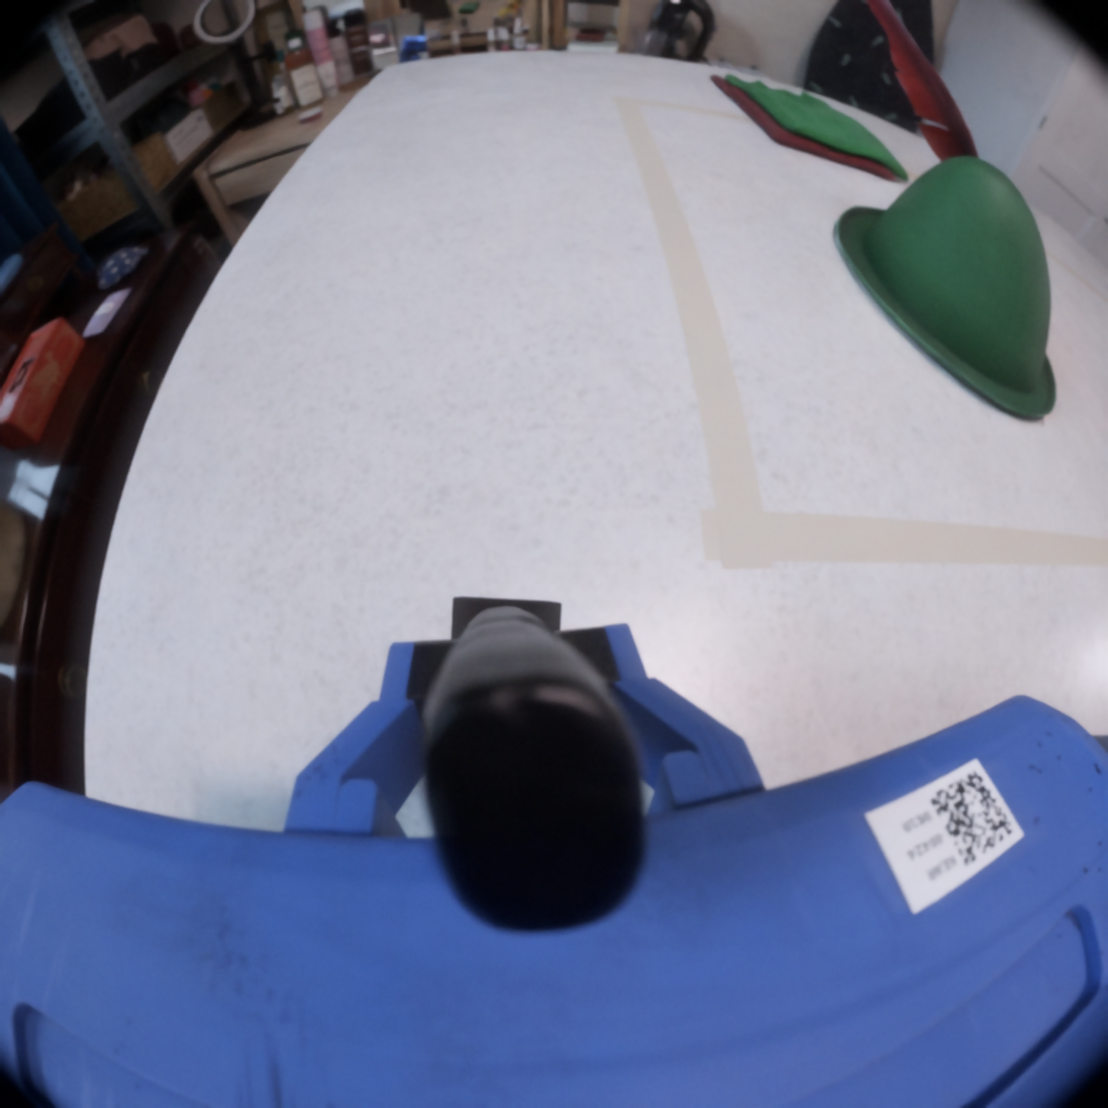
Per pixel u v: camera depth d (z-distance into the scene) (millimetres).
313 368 232
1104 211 398
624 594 196
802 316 248
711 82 404
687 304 246
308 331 241
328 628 191
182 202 1000
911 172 361
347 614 193
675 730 70
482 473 212
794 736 178
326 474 212
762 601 195
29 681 329
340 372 231
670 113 347
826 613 194
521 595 196
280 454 216
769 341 239
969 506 212
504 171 294
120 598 193
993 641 188
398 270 255
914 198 204
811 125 335
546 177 290
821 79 706
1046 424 237
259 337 242
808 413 225
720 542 203
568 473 212
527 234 265
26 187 326
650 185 289
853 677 185
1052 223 435
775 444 218
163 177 614
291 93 690
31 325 411
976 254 182
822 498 210
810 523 206
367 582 197
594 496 209
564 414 221
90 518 450
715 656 189
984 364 230
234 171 691
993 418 233
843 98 741
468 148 310
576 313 242
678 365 232
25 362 366
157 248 503
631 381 228
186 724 176
